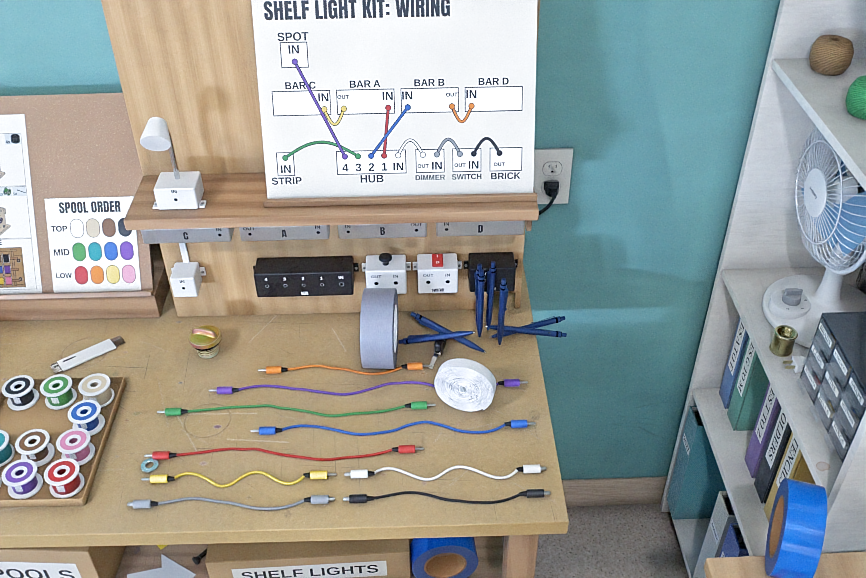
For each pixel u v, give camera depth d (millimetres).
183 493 1250
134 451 1311
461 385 1338
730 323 1807
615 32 1452
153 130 1172
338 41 1225
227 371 1443
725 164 1616
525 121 1270
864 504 1266
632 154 1597
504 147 1283
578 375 1941
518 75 1247
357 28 1219
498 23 1221
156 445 1320
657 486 2171
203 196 1321
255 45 1223
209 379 1429
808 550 1106
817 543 1104
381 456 1301
